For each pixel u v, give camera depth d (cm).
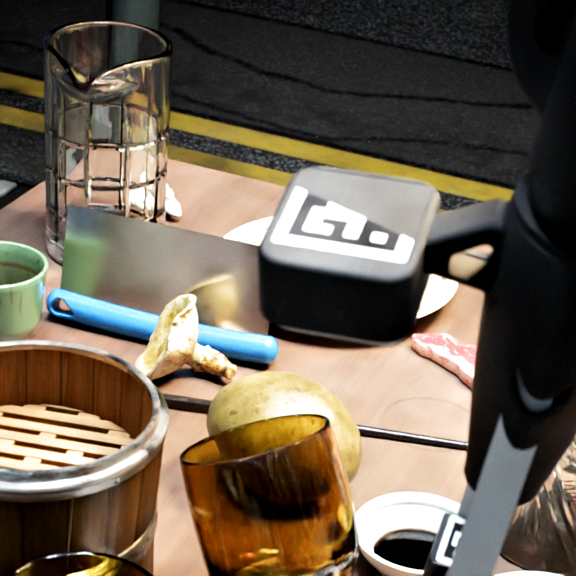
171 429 95.9
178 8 414.5
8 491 69.1
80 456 77.5
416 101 368.1
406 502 88.0
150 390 76.4
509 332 44.2
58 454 77.4
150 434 73.3
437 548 57.9
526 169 337.1
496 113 365.7
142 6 242.5
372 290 43.9
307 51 392.9
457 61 396.2
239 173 322.5
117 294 104.8
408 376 104.0
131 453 72.0
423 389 102.7
